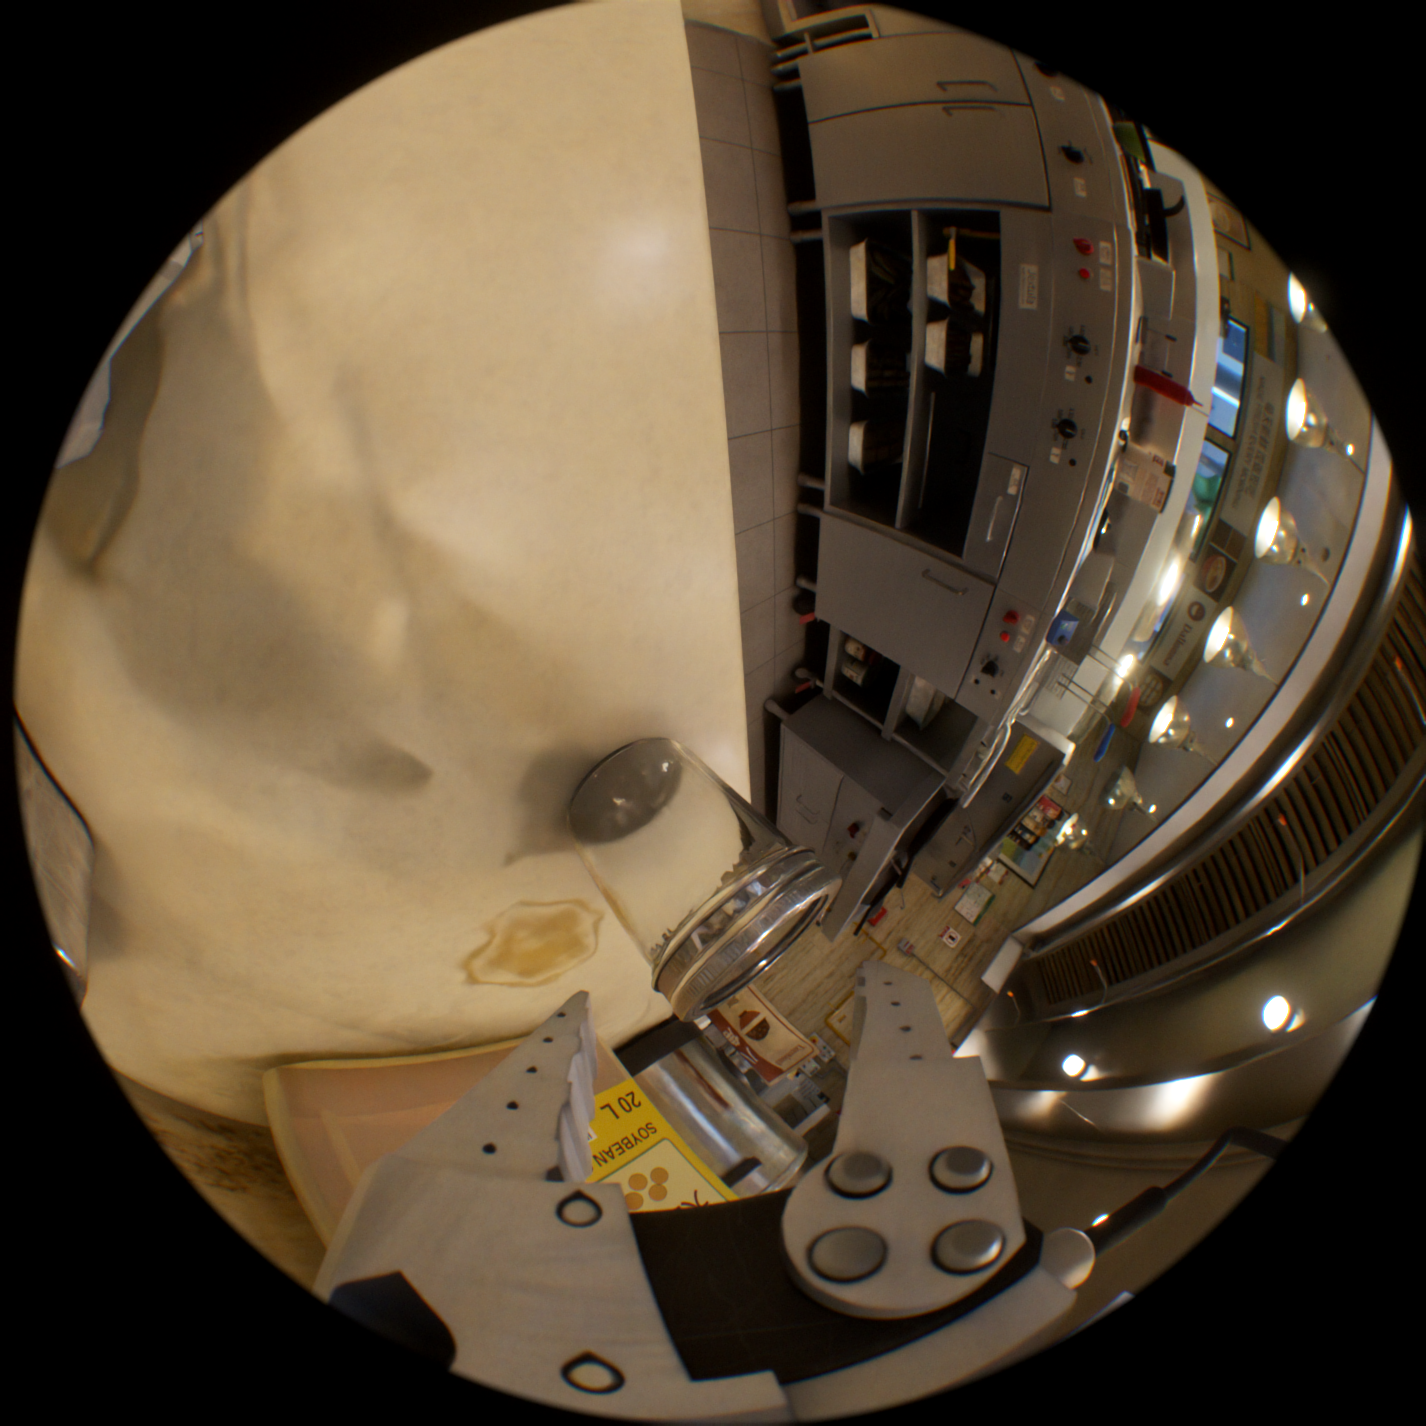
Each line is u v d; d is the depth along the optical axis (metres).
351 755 0.088
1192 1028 0.687
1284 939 0.425
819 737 1.715
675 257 0.070
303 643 0.067
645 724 0.163
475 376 0.065
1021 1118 1.138
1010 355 0.544
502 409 0.073
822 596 1.422
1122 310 0.297
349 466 0.057
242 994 0.072
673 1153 0.210
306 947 0.095
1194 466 0.649
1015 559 0.812
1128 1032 1.118
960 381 0.884
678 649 0.153
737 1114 0.404
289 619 0.062
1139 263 0.221
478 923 0.157
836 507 1.193
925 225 0.484
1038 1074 1.571
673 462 0.110
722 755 0.213
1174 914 1.111
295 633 0.065
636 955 0.294
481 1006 0.193
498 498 0.085
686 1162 0.206
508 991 0.204
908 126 0.241
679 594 0.140
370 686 0.085
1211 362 0.376
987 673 0.998
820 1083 2.749
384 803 0.102
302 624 0.065
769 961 0.153
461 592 0.091
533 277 0.057
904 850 1.846
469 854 0.135
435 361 0.057
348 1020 0.123
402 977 0.138
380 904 0.115
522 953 0.191
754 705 1.866
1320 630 0.377
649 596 0.132
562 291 0.063
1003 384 0.598
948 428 0.956
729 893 0.110
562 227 0.051
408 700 0.095
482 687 0.109
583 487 0.098
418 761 0.105
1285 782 0.583
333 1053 0.121
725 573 0.148
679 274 0.074
